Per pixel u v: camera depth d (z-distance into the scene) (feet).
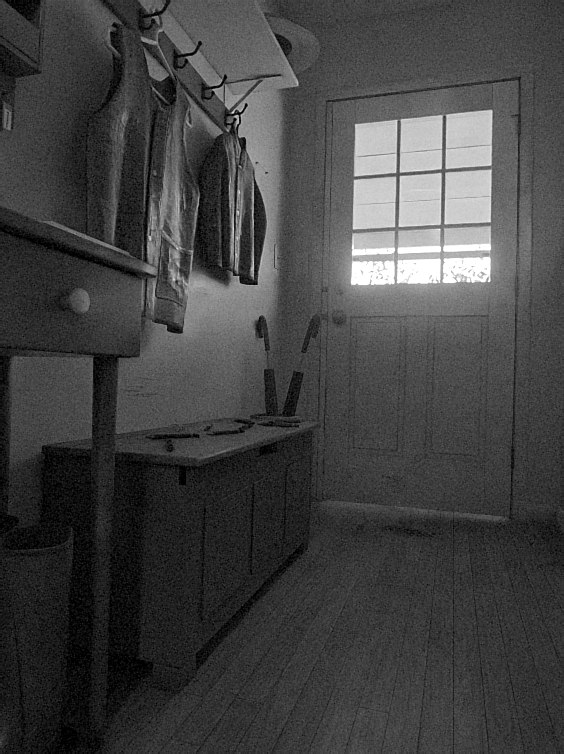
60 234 2.304
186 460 3.367
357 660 3.881
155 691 3.420
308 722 3.151
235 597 4.234
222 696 3.390
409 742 2.990
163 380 5.367
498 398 8.168
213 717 3.173
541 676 3.705
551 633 4.364
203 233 5.796
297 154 9.188
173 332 5.300
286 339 9.193
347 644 4.118
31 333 2.253
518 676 3.701
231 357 6.998
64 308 2.435
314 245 9.018
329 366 8.962
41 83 3.676
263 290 8.103
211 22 5.418
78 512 3.649
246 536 4.393
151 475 3.485
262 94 7.851
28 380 3.648
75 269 2.506
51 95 3.772
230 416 7.014
